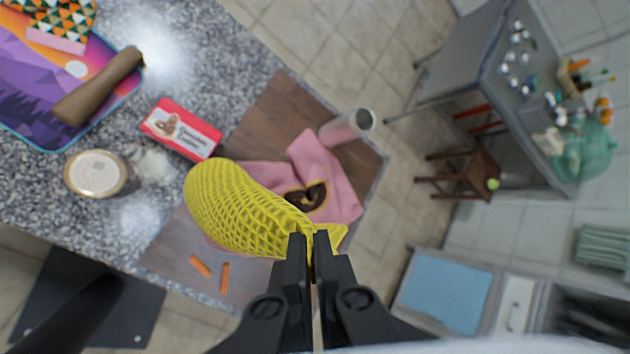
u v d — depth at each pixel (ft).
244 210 0.567
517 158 6.521
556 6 6.318
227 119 1.843
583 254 4.297
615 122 5.238
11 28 1.352
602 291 3.178
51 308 3.285
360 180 2.357
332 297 0.242
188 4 1.757
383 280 5.853
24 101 1.363
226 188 0.733
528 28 4.443
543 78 4.621
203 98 1.775
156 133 1.501
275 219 0.457
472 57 4.126
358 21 5.841
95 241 1.477
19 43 1.364
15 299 3.170
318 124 2.179
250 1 4.701
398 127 6.273
